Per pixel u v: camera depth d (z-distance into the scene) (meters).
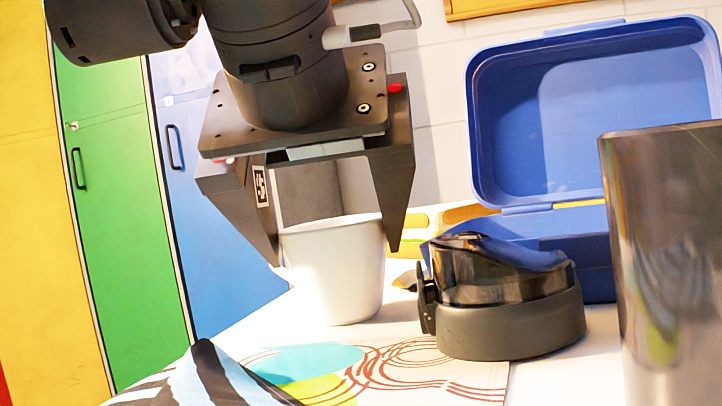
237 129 0.327
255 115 0.317
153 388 0.309
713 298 0.168
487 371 0.276
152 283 1.514
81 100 1.476
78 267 1.548
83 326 1.558
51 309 1.516
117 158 1.480
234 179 0.342
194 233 1.472
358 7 1.773
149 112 1.444
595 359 0.273
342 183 1.859
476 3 1.705
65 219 1.527
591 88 0.514
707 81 0.480
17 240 1.468
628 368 0.202
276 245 0.402
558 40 0.506
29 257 1.485
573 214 0.481
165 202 1.471
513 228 0.498
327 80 0.313
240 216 0.368
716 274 0.166
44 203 1.499
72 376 1.545
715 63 0.472
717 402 0.172
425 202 1.826
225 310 1.488
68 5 0.258
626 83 0.504
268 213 0.392
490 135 0.543
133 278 1.522
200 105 1.421
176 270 1.493
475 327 0.287
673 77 0.490
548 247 0.351
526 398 0.244
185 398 0.251
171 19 0.275
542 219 0.489
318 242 0.379
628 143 0.178
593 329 0.315
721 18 1.608
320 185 1.698
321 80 0.310
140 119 1.454
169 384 0.266
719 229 0.163
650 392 0.190
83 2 0.258
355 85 0.339
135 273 1.518
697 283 0.169
